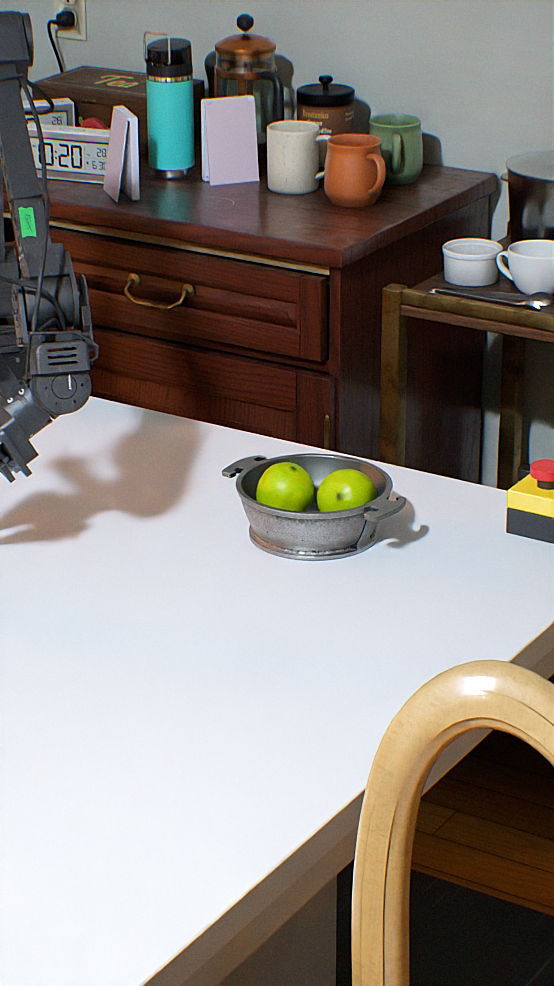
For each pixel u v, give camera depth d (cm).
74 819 192.0
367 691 213.7
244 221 325.1
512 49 344.7
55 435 277.0
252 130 344.5
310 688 214.3
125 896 180.8
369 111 362.3
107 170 340.2
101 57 387.5
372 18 356.0
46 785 197.4
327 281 351.4
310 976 248.4
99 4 383.9
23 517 253.1
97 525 250.9
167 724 207.7
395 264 329.7
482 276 321.3
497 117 350.1
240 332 326.0
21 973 171.0
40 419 230.7
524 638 224.2
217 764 200.8
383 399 320.7
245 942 185.3
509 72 346.3
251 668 218.2
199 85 369.4
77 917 178.1
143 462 268.6
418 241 334.7
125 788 196.9
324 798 195.2
